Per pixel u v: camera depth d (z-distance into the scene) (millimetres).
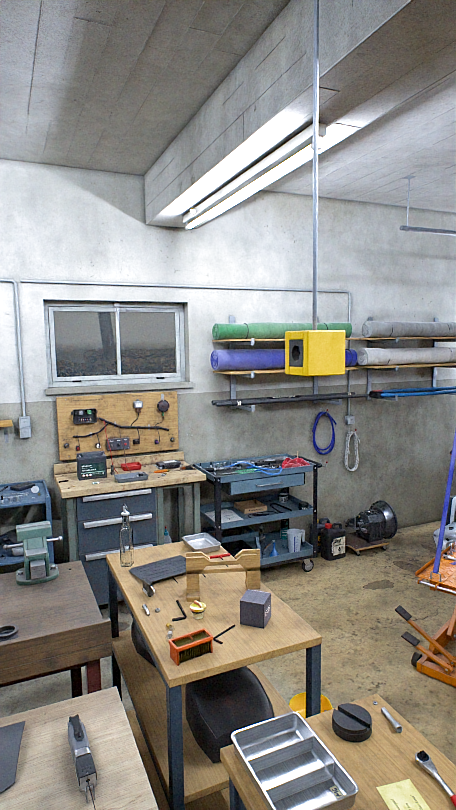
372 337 4308
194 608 1669
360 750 1154
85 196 3435
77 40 1979
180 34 1950
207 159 2523
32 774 1187
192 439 3926
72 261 3444
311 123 1984
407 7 1301
